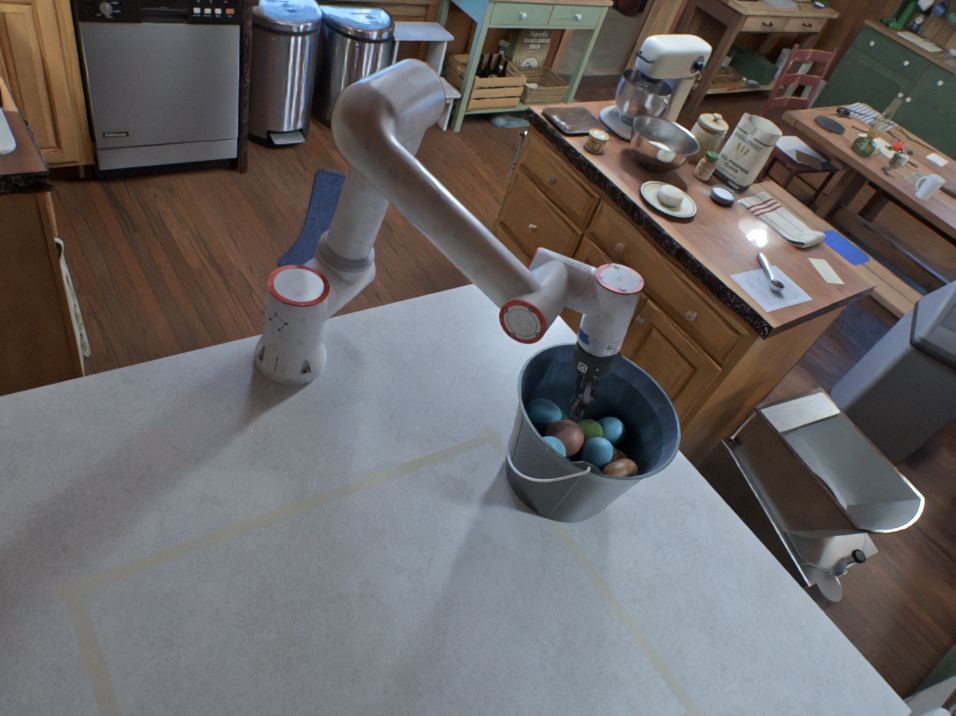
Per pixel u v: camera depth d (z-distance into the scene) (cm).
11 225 167.7
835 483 248.6
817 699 124.0
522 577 124.7
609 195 236.5
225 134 312.8
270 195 329.7
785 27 532.1
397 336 158.3
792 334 228.6
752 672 124.2
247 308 275.4
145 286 268.8
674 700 116.6
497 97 438.8
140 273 272.7
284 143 353.5
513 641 116.0
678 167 243.3
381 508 126.5
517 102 434.9
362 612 112.4
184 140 303.7
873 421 303.4
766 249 231.1
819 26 558.5
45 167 161.6
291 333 131.8
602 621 123.0
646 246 229.5
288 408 136.2
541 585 124.6
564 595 124.5
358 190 123.1
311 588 112.9
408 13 395.6
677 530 141.7
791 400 239.5
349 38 348.4
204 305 270.3
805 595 139.2
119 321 253.7
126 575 106.5
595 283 109.4
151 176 315.3
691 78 260.5
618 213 236.5
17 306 184.2
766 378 254.9
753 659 126.0
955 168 394.5
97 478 115.9
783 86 599.5
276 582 112.0
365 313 160.7
